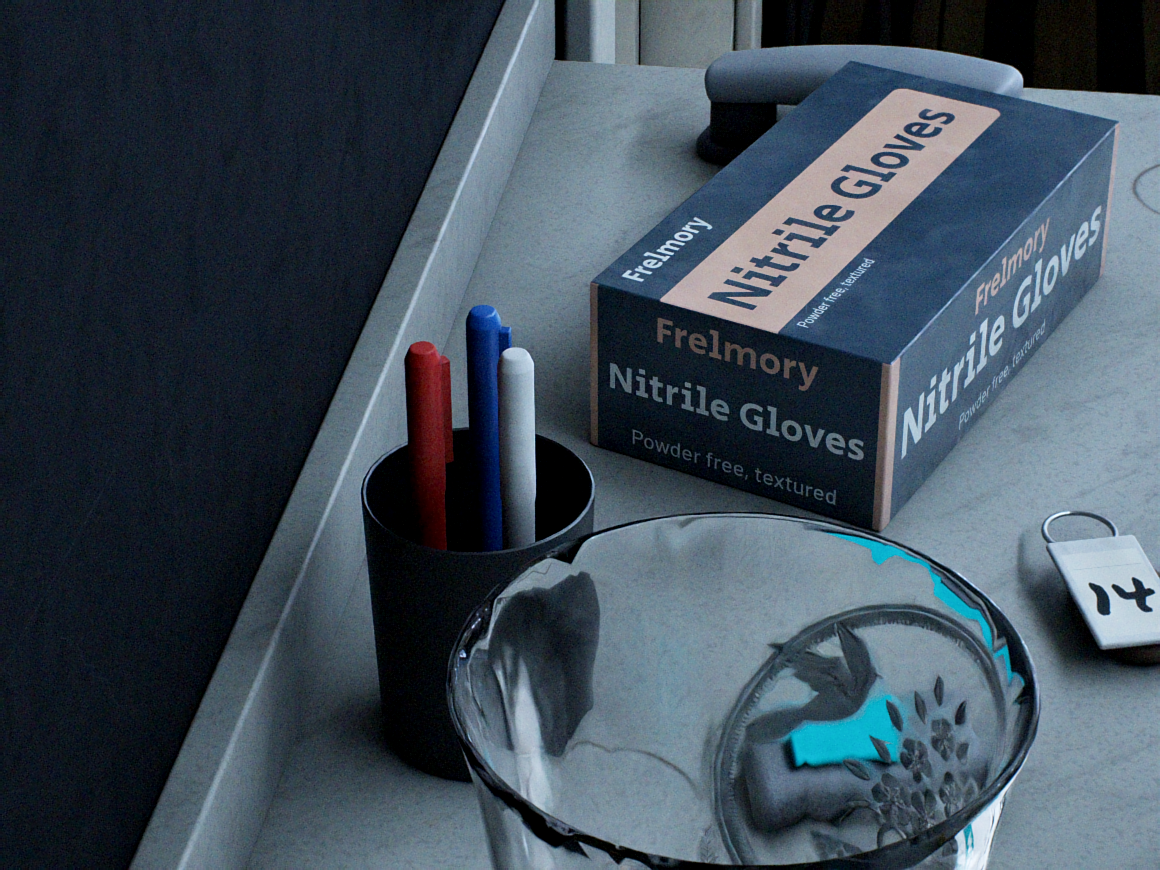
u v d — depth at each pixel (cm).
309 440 95.1
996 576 97.0
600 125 127.4
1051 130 110.8
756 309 98.8
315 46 91.6
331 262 96.4
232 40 81.3
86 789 72.7
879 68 115.8
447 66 114.9
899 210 105.1
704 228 104.0
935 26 254.6
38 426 66.6
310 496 92.4
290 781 87.7
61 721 70.1
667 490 101.7
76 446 69.6
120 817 76.0
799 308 98.8
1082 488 101.7
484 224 117.2
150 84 73.6
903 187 106.7
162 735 79.6
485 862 84.4
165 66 74.8
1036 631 94.3
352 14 96.7
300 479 93.3
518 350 81.9
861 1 254.4
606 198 121.3
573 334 111.3
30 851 68.5
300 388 93.2
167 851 77.3
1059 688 91.6
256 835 85.0
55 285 67.1
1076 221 109.8
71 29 66.8
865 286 100.1
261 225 86.3
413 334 103.7
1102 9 251.3
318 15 91.7
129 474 74.4
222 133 81.0
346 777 87.9
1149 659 92.0
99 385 71.1
